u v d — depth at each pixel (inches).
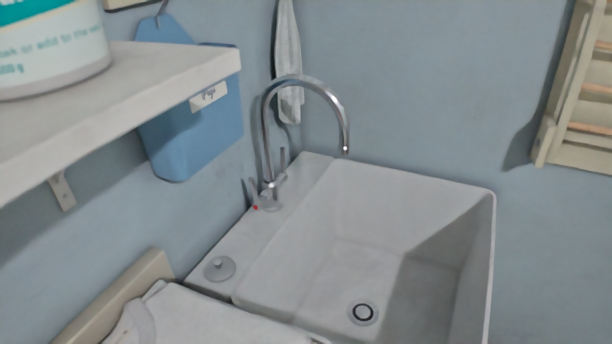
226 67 11.83
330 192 43.58
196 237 29.76
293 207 35.47
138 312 21.49
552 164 33.34
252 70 31.97
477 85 32.76
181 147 20.92
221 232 33.11
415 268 43.68
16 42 8.25
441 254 43.15
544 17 27.36
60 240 18.38
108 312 20.90
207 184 29.58
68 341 18.61
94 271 20.88
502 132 34.00
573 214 34.87
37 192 16.70
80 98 8.84
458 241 41.22
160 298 22.22
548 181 34.37
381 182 41.95
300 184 38.73
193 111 20.98
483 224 36.87
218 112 23.31
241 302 28.26
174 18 22.43
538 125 32.10
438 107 35.54
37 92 9.10
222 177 31.33
